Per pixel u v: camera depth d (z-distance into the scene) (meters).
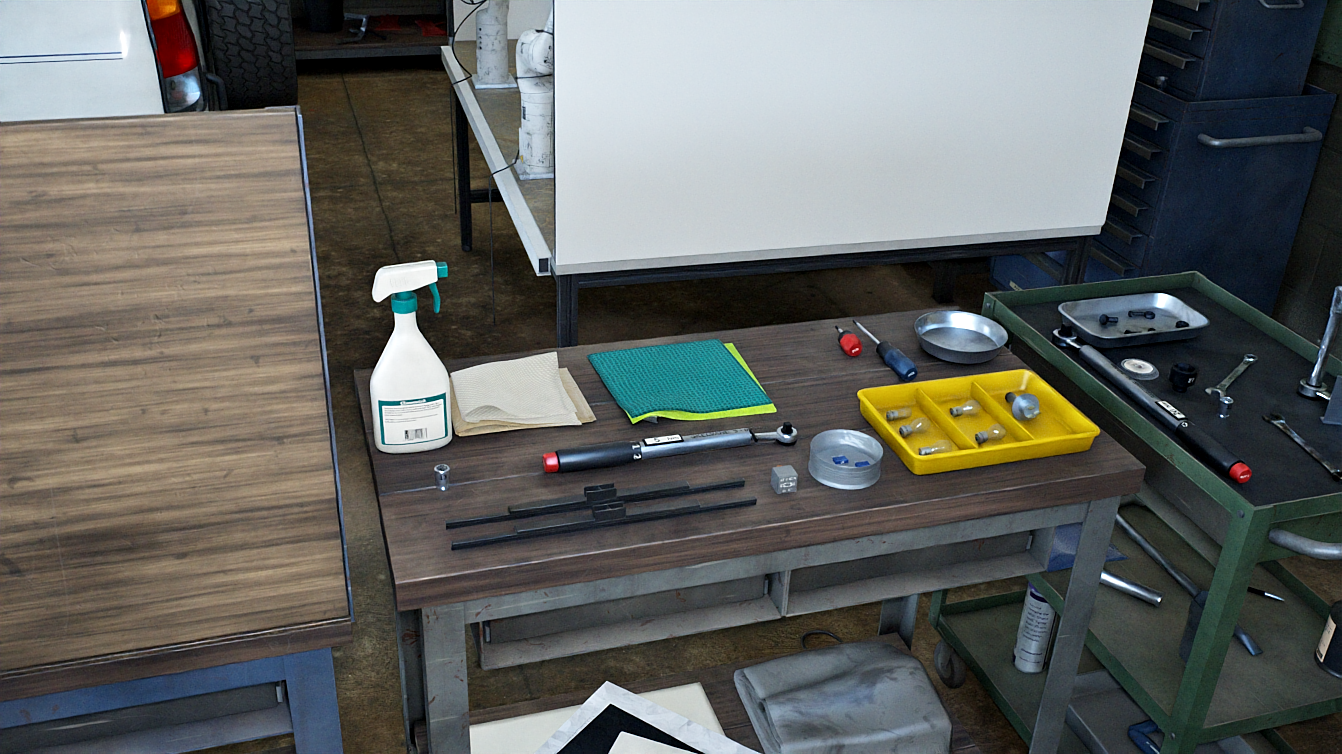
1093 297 2.305
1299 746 2.506
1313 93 3.325
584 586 1.580
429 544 1.550
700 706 2.311
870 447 1.755
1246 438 1.875
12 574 1.221
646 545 1.569
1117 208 3.429
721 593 1.776
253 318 1.173
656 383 1.925
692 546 1.593
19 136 1.038
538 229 2.787
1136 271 3.382
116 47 2.670
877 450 1.741
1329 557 1.611
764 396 1.902
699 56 2.479
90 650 1.286
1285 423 1.910
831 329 2.126
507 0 3.673
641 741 2.225
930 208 2.790
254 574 1.303
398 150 5.473
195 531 1.259
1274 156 3.293
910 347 2.078
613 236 2.613
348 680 2.563
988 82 2.680
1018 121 2.745
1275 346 2.154
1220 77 3.159
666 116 2.519
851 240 2.773
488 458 1.728
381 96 6.174
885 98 2.632
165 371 1.171
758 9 2.466
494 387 1.841
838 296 4.314
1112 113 2.801
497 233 4.688
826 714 2.212
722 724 2.273
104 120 1.054
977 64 2.652
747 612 1.789
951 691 2.606
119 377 1.160
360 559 2.917
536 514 1.610
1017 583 2.937
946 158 2.740
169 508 1.238
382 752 2.395
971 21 2.602
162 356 1.163
